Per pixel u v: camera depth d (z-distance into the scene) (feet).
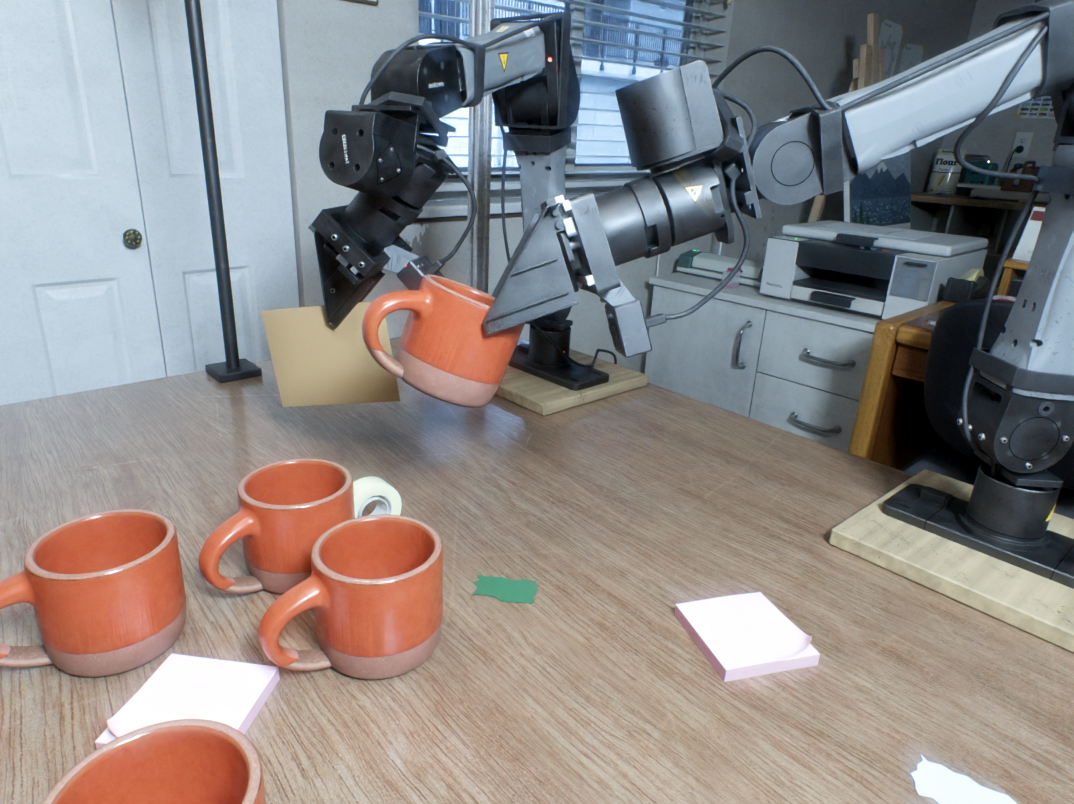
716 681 1.665
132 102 4.266
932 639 1.842
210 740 1.144
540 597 1.933
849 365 6.291
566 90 2.839
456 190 5.988
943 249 5.937
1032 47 1.643
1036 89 1.718
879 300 6.608
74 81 4.071
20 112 3.939
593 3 6.404
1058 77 1.674
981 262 6.525
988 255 10.920
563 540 2.205
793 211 9.745
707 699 1.611
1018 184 10.731
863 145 1.733
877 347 5.100
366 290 2.474
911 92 1.702
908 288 5.968
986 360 2.049
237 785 1.151
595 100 7.122
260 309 5.146
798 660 1.707
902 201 8.838
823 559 2.168
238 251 4.925
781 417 6.935
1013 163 11.813
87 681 1.589
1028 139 11.553
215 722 1.147
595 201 1.712
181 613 1.697
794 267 6.659
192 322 4.882
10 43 3.832
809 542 2.255
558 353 3.462
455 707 1.558
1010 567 2.069
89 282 4.401
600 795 1.369
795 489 2.591
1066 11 1.611
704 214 1.813
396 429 2.946
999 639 1.855
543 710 1.560
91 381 4.550
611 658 1.722
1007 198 10.946
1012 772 1.465
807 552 2.200
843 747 1.503
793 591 2.008
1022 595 1.943
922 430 6.110
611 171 7.200
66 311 4.349
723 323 7.183
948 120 1.724
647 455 2.810
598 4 6.446
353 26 4.978
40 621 1.552
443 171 2.316
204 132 3.077
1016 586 1.981
